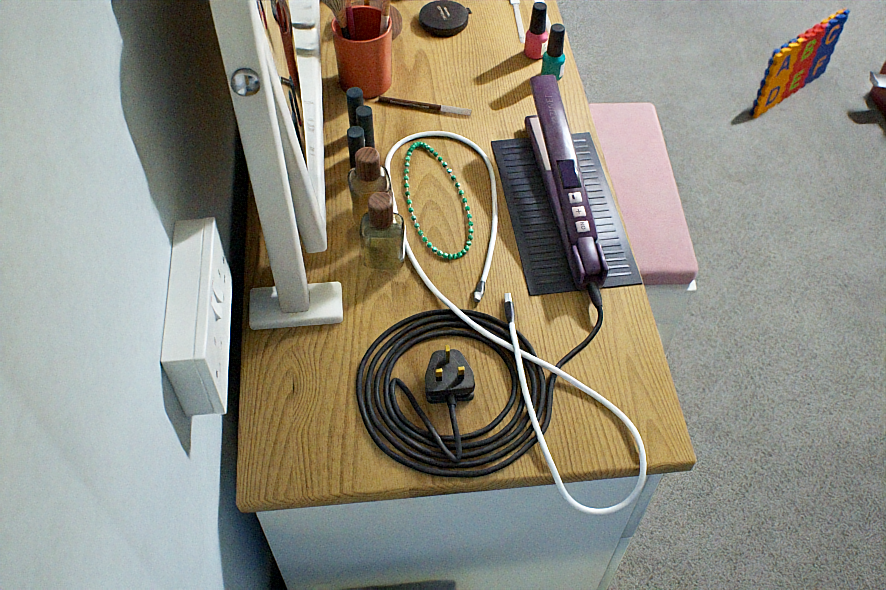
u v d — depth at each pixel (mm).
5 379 394
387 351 932
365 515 911
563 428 879
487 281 989
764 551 1584
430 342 939
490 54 1232
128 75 642
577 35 2487
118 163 600
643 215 1454
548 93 1059
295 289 911
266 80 701
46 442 435
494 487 852
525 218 1043
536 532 1000
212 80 999
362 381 909
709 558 1576
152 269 671
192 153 856
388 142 1123
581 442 869
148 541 599
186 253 735
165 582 633
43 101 467
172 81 789
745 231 2049
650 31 2503
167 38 781
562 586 1167
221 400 724
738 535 1603
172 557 659
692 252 1414
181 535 692
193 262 729
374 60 1123
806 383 1800
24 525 400
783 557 1578
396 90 1184
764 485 1663
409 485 840
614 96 2331
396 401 890
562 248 1016
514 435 867
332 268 999
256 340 939
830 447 1712
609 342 941
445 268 1000
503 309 966
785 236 2041
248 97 706
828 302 1926
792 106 2316
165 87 760
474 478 845
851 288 1950
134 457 584
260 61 681
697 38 2486
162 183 724
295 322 941
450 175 1089
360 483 841
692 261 1396
